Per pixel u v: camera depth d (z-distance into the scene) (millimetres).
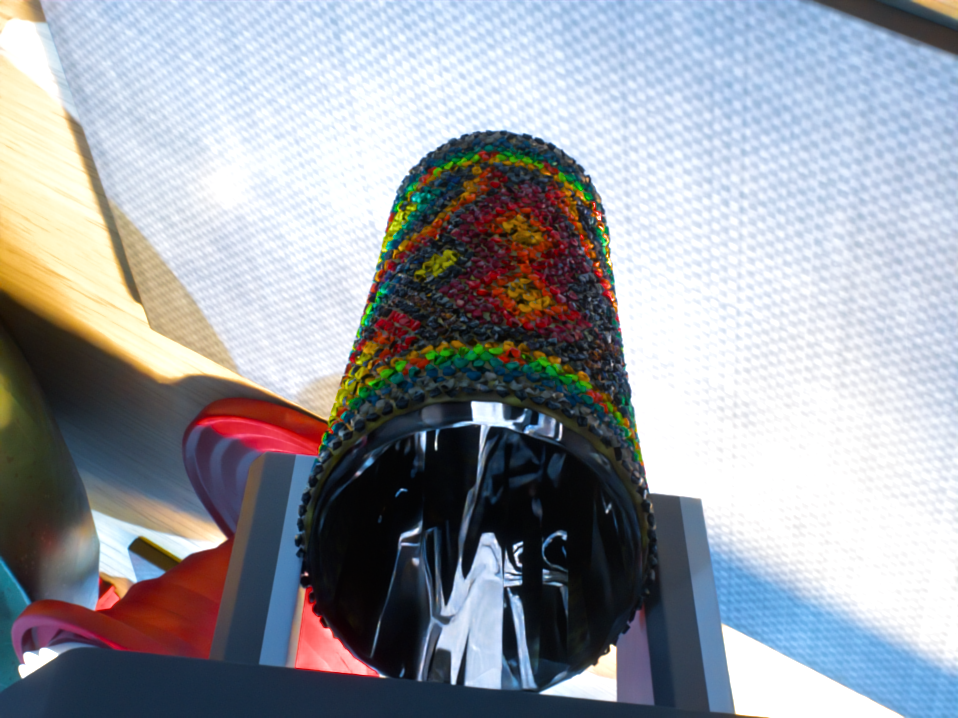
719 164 382
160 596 562
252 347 554
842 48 341
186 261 539
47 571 610
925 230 363
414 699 221
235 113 469
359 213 470
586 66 384
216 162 491
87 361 644
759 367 423
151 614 556
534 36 386
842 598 472
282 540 263
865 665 488
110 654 221
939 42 330
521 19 385
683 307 423
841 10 336
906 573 448
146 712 215
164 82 478
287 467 279
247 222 504
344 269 493
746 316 413
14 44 520
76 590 631
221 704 217
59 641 566
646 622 260
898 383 400
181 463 661
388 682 223
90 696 216
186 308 560
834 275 387
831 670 500
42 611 561
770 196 380
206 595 557
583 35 378
